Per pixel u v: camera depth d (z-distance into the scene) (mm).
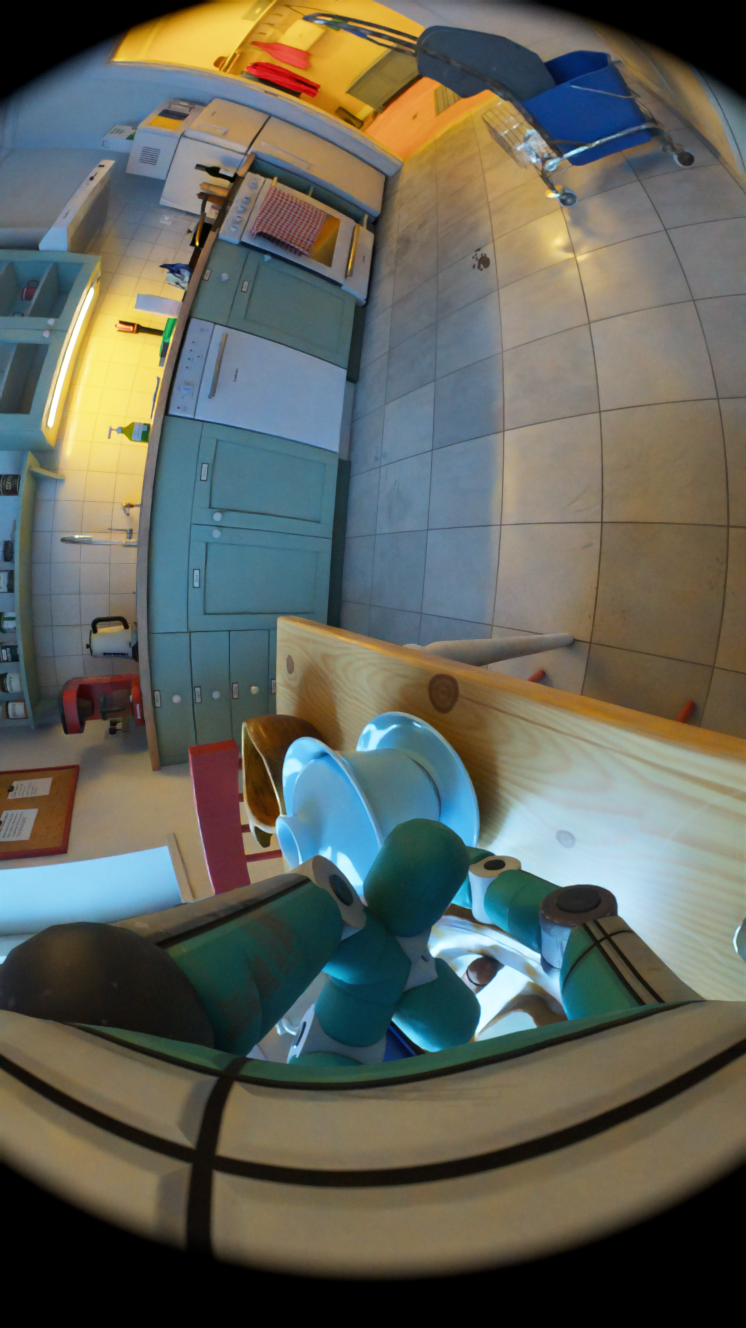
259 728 268
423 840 53
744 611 461
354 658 254
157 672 1111
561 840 128
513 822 149
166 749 1159
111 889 658
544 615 847
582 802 122
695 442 497
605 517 697
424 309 1081
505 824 153
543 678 854
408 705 209
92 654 1166
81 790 883
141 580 1008
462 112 568
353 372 1435
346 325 1301
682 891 81
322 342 1261
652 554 616
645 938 88
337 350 1315
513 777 151
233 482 1180
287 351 1167
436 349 1061
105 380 1137
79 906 591
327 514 1448
